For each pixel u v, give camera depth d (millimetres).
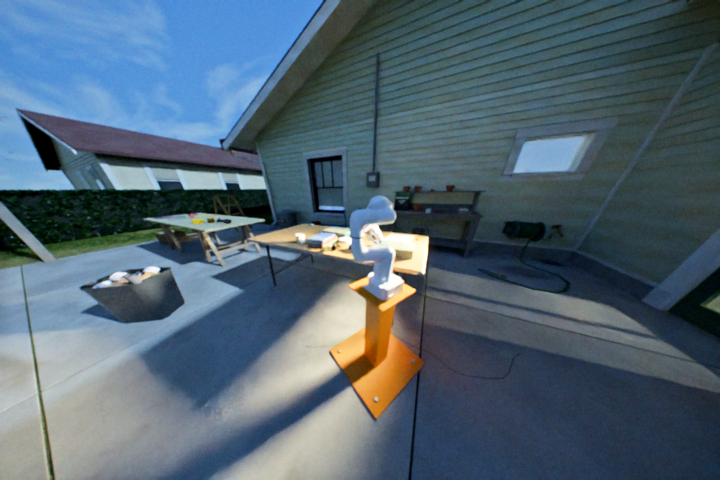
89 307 1456
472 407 755
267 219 5734
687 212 1292
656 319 1235
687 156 1351
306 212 3990
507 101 1914
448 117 2195
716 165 1201
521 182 2141
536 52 1702
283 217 3708
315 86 2763
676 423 695
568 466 592
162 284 1278
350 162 3024
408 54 2120
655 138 1572
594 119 1715
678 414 722
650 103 1544
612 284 1675
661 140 1532
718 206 1156
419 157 2519
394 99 2370
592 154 1794
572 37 1579
